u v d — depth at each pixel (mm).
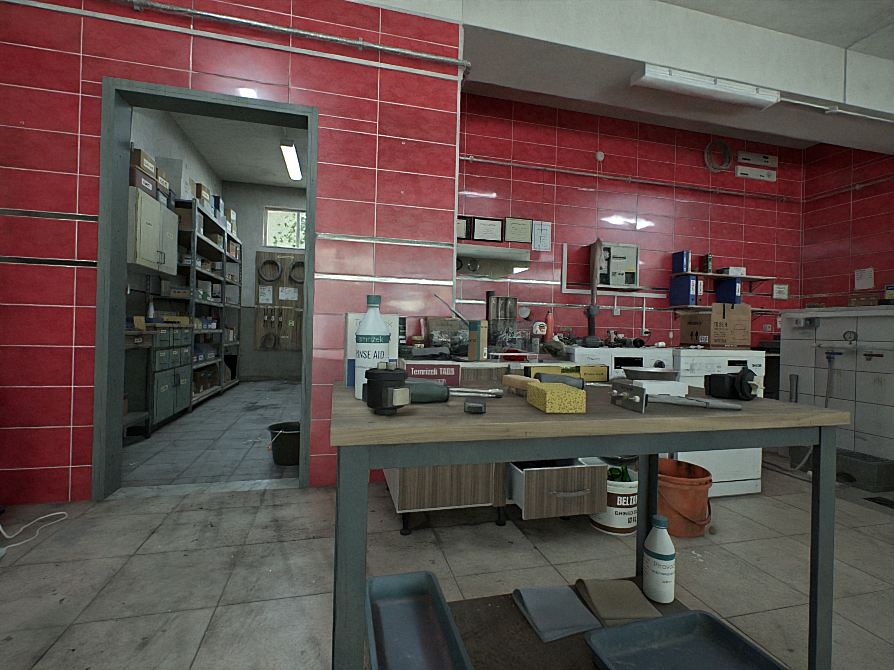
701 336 2517
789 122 3772
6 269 2083
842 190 4817
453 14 2635
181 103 2318
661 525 1025
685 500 1918
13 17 2086
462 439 540
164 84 2248
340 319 2475
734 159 5043
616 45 2921
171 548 1729
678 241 4852
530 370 980
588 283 4570
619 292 4636
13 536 1784
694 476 2120
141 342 3171
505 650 848
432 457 546
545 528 1987
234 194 7006
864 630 1342
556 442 590
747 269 5098
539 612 953
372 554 1721
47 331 2125
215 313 6526
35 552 1674
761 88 3260
